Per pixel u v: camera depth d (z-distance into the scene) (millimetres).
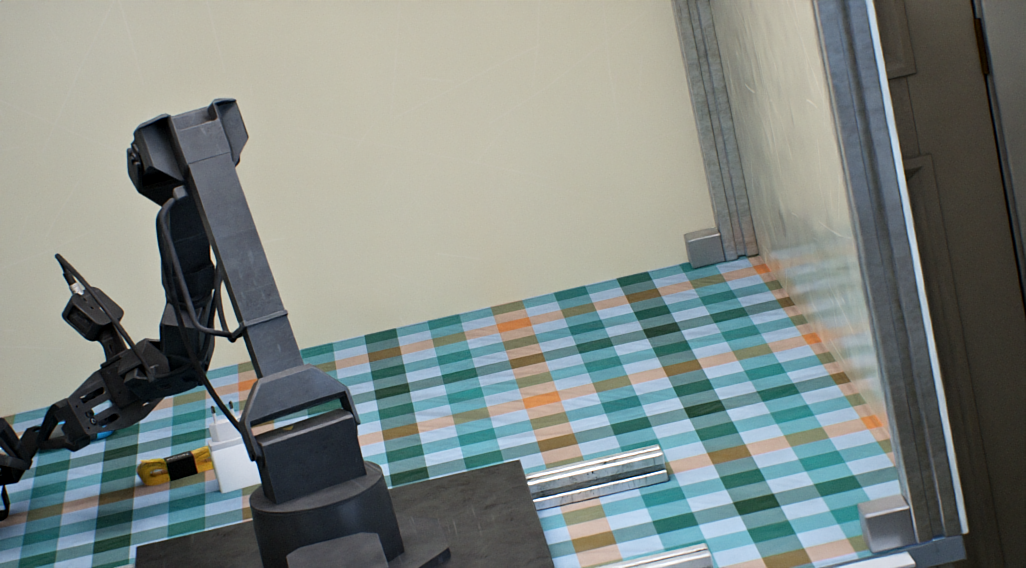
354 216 3610
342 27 3552
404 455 3175
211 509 3136
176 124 2783
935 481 2633
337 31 3552
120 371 3060
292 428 2743
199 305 2962
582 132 3610
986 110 3756
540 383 3317
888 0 3708
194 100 3557
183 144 2758
